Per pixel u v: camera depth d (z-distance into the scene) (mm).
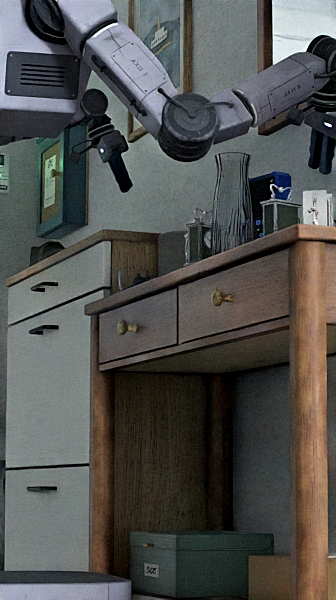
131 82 2501
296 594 2172
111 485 3071
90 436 3104
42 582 2466
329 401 2824
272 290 2317
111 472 3075
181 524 3237
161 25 3780
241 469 3187
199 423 3283
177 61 3659
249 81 2554
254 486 3120
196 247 2679
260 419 3111
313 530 2171
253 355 2776
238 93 2532
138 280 3008
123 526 3187
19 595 2434
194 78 3563
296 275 2231
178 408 3269
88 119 3411
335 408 2800
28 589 2439
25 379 3783
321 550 2172
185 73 3573
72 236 4413
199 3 3558
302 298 2213
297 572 2173
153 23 3837
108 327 3044
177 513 3237
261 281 2357
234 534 2783
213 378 3196
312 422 2193
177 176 3634
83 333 3354
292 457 2210
